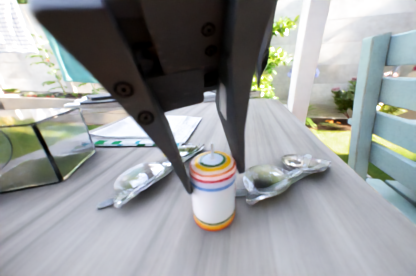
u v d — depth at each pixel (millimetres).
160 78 107
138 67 78
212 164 121
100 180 192
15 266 114
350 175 200
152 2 67
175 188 178
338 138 2019
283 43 2542
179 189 176
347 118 2827
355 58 2506
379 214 149
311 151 257
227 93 109
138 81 76
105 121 2530
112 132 306
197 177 114
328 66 2584
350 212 150
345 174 202
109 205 157
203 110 510
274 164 222
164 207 153
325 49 2506
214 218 125
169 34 81
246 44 85
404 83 397
